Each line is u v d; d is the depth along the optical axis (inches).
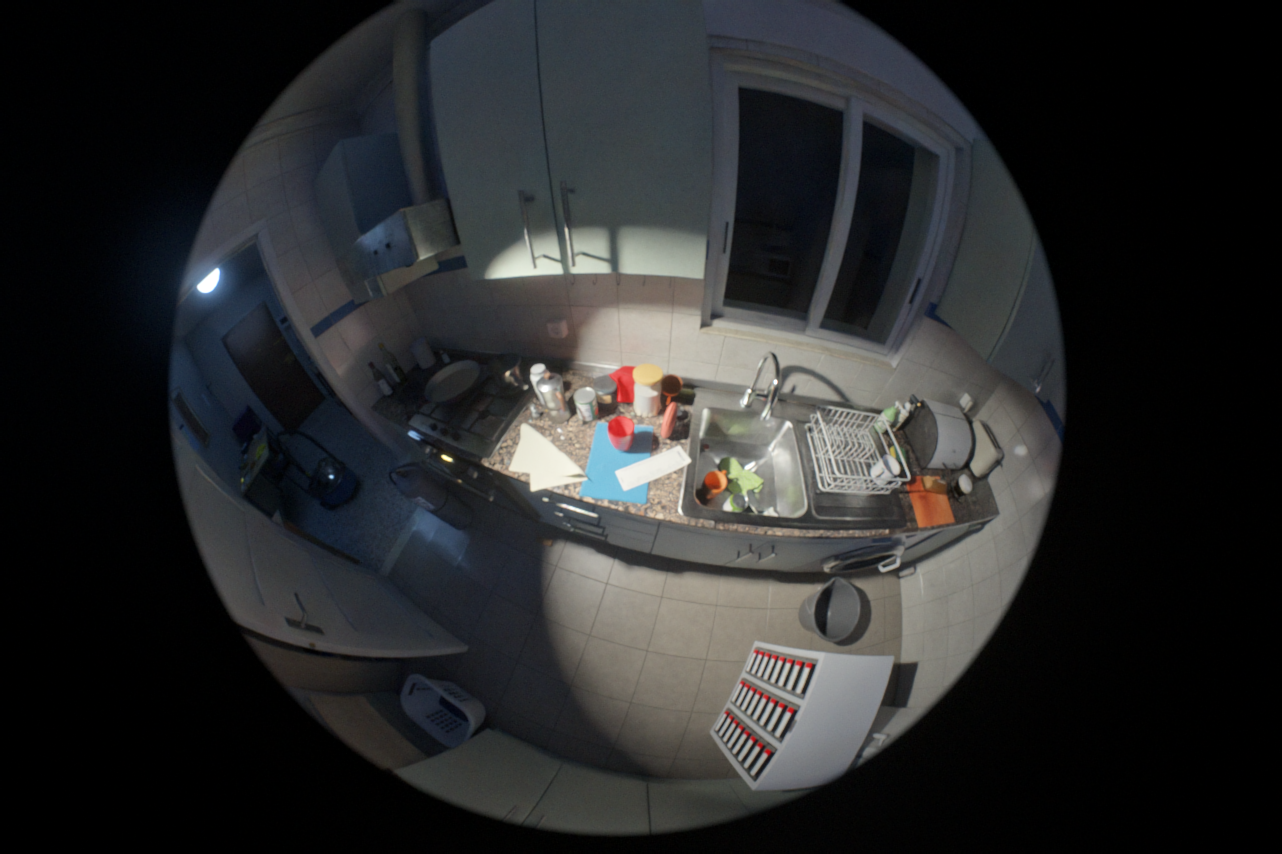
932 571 18.83
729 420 36.56
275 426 63.12
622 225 15.85
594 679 28.48
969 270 8.84
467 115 10.59
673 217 14.51
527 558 49.13
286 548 13.26
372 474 64.00
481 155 13.30
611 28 5.16
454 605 38.00
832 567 28.14
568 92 9.32
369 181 18.11
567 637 35.57
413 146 15.28
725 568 44.88
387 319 41.82
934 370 21.30
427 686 18.77
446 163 13.85
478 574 44.92
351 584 23.16
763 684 18.70
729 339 33.14
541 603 41.19
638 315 34.99
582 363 43.70
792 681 14.37
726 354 34.91
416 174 17.95
